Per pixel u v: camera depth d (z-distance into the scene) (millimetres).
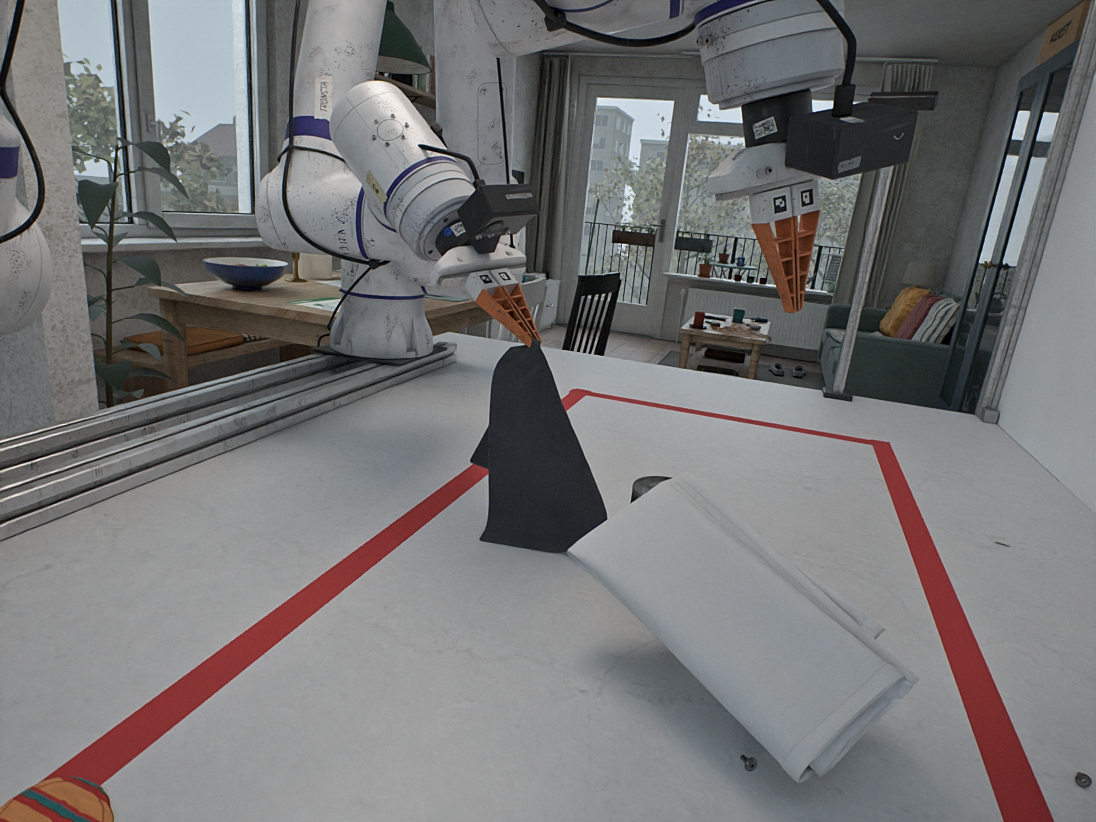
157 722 436
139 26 2517
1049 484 1062
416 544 695
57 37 1269
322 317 1977
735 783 433
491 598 613
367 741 439
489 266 712
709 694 514
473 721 465
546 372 687
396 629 556
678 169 6124
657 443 1080
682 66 5841
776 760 455
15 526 635
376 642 537
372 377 1186
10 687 452
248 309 2059
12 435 766
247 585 596
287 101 3279
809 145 431
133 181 2649
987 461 1149
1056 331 1196
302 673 495
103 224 2559
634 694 506
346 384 1115
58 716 433
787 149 450
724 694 439
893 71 5124
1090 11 1221
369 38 888
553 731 463
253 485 794
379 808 391
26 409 1429
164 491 757
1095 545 848
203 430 840
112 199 1656
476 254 700
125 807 375
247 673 489
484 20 459
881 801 428
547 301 6292
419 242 713
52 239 1333
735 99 471
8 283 632
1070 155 1272
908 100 1309
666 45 5513
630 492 878
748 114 485
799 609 467
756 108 478
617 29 482
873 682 423
